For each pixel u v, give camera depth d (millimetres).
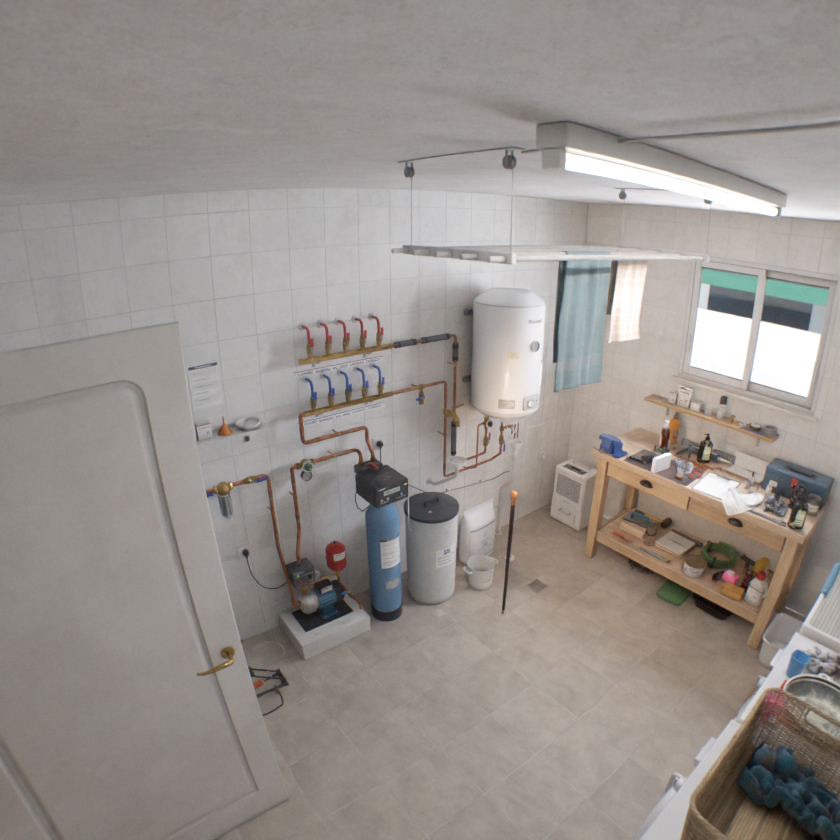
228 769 1733
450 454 3593
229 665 1540
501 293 3035
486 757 2248
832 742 1285
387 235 2794
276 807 1955
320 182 2121
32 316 1821
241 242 2313
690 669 2694
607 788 2048
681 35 360
